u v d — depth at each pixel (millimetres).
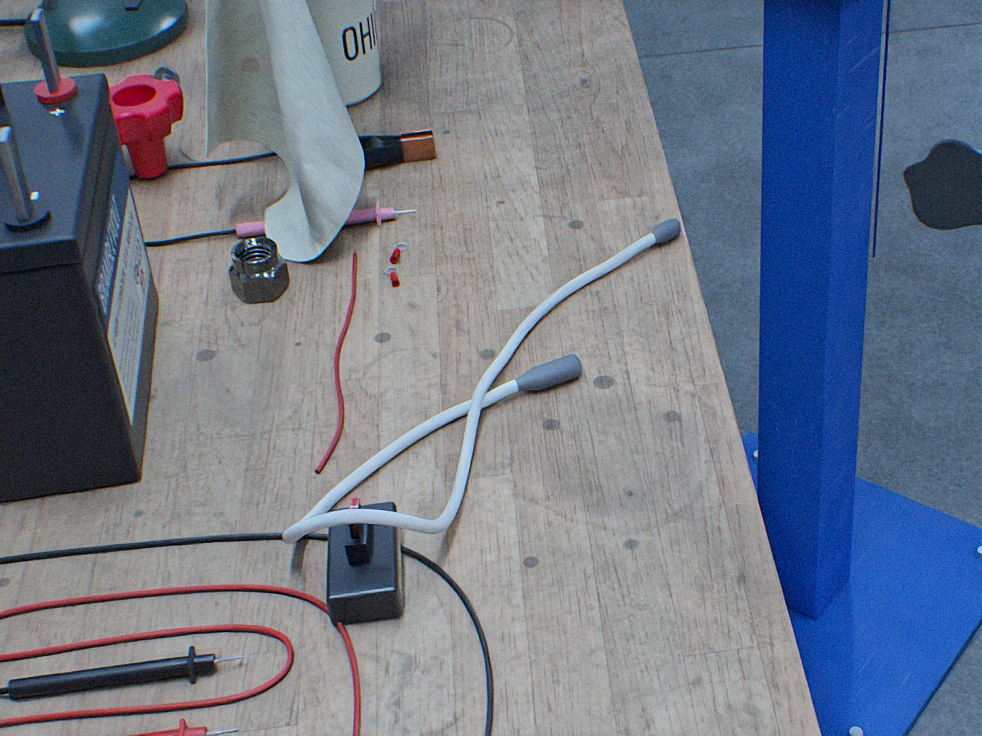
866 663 2095
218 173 1248
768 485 2078
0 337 890
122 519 939
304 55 1087
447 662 842
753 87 3369
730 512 924
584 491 943
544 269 1126
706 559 895
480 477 956
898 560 2241
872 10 1717
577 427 989
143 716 821
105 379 918
